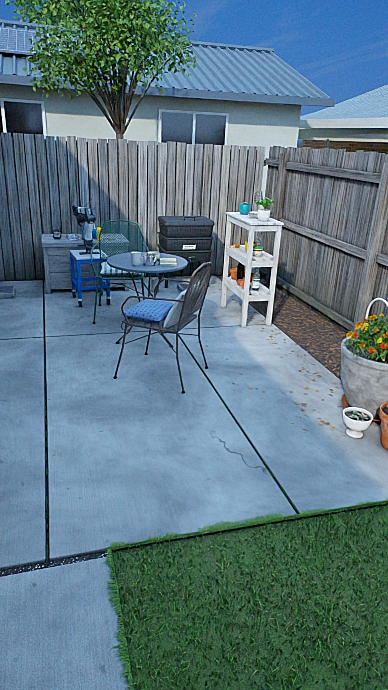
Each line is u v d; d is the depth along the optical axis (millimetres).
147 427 3078
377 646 1844
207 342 4400
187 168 5996
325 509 2462
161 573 2092
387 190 4022
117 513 2374
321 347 4422
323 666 1764
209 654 1782
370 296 4362
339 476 2712
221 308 5300
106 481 2587
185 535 2256
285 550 2238
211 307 5317
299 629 1878
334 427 3175
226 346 4334
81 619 1863
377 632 1895
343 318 4762
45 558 2119
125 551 2166
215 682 1684
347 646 1837
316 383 3743
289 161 5688
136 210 6017
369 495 2579
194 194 6133
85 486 2544
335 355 4258
